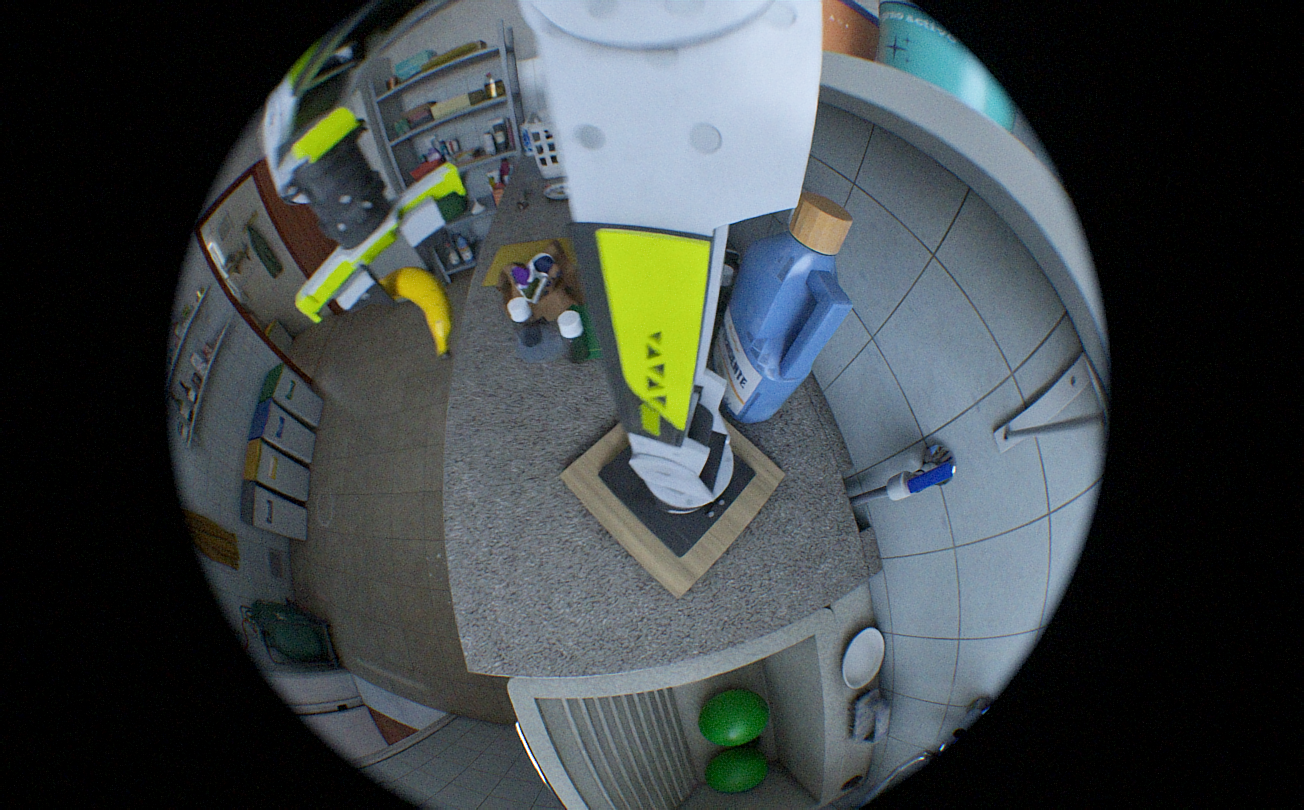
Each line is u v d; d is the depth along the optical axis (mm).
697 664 277
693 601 296
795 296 250
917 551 226
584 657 256
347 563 899
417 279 218
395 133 910
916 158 141
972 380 161
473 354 477
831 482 364
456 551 315
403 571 958
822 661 252
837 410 407
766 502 356
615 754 230
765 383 319
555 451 394
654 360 103
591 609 291
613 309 88
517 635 265
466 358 473
